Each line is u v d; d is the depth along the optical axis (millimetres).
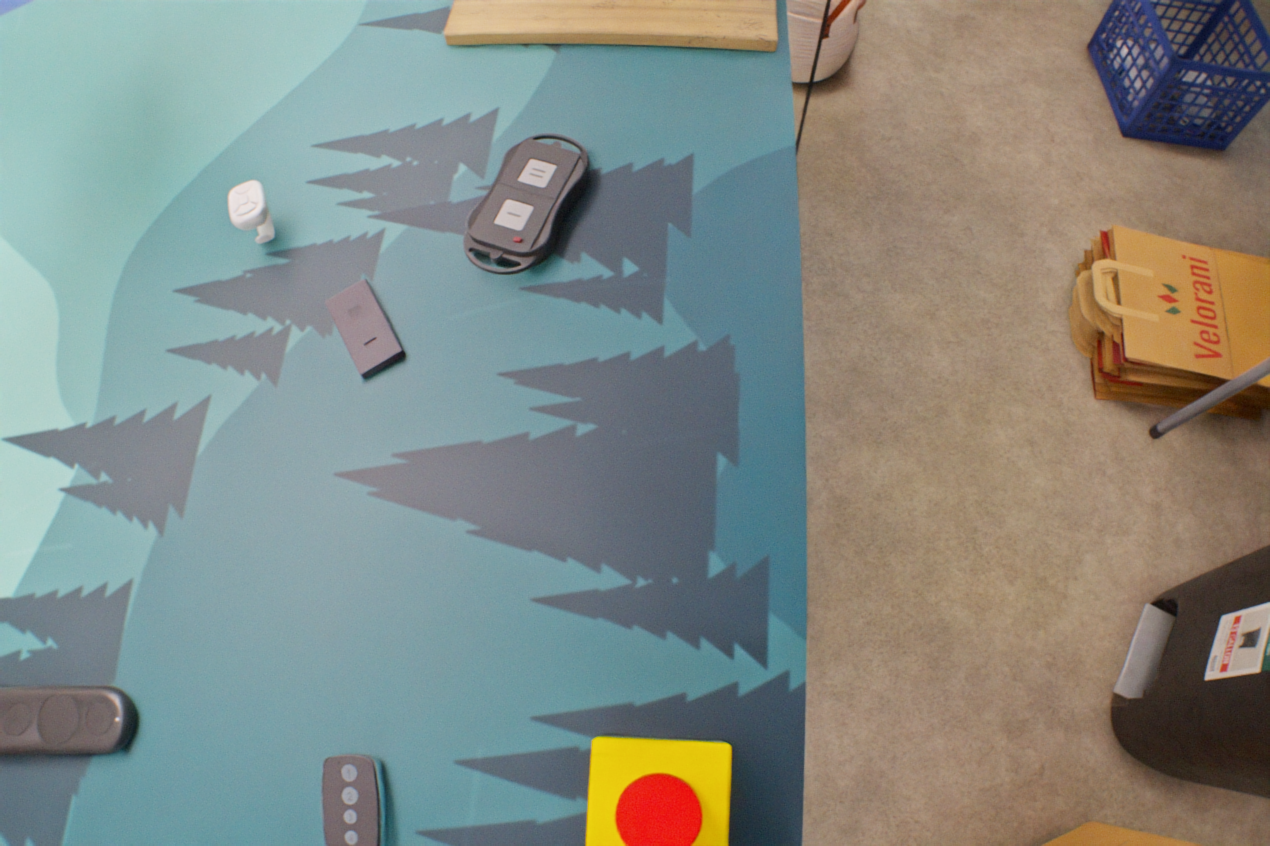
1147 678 1208
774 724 418
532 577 448
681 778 358
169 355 500
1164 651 1131
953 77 1784
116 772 395
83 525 453
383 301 515
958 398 1463
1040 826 1167
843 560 1347
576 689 424
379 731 413
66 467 467
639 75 592
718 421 485
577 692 424
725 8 604
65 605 432
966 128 1720
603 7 603
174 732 406
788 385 494
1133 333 1348
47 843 378
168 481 465
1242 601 975
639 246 531
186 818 388
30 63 620
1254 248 1620
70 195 556
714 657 432
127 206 550
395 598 442
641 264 526
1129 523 1369
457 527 458
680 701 422
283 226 539
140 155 570
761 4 606
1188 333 1350
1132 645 1239
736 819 398
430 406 487
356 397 489
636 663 430
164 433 478
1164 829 1155
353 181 554
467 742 412
